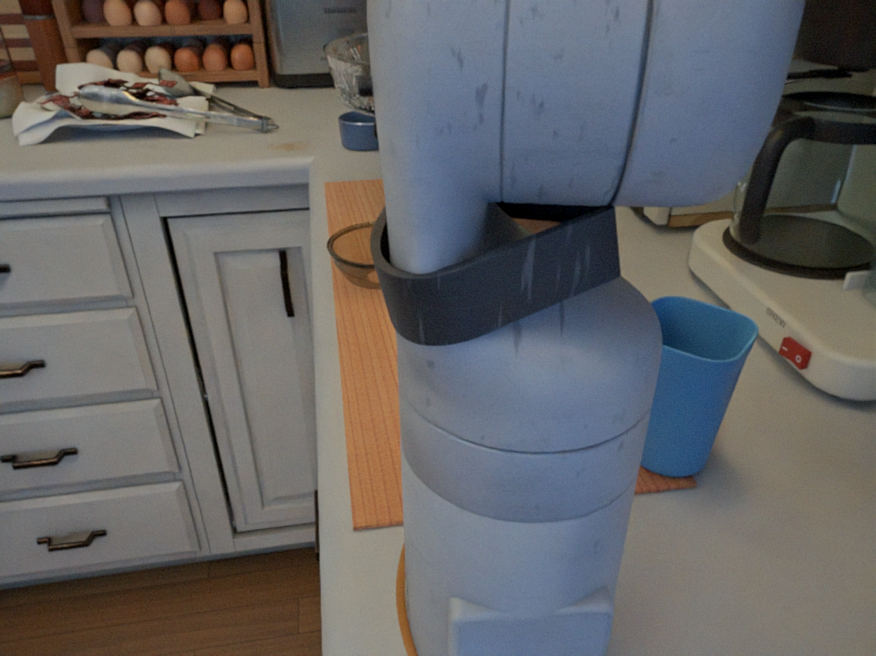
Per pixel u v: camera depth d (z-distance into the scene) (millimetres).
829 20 517
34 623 1413
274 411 1270
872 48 512
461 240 193
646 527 415
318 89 1366
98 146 1058
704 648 349
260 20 1311
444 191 180
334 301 643
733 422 497
